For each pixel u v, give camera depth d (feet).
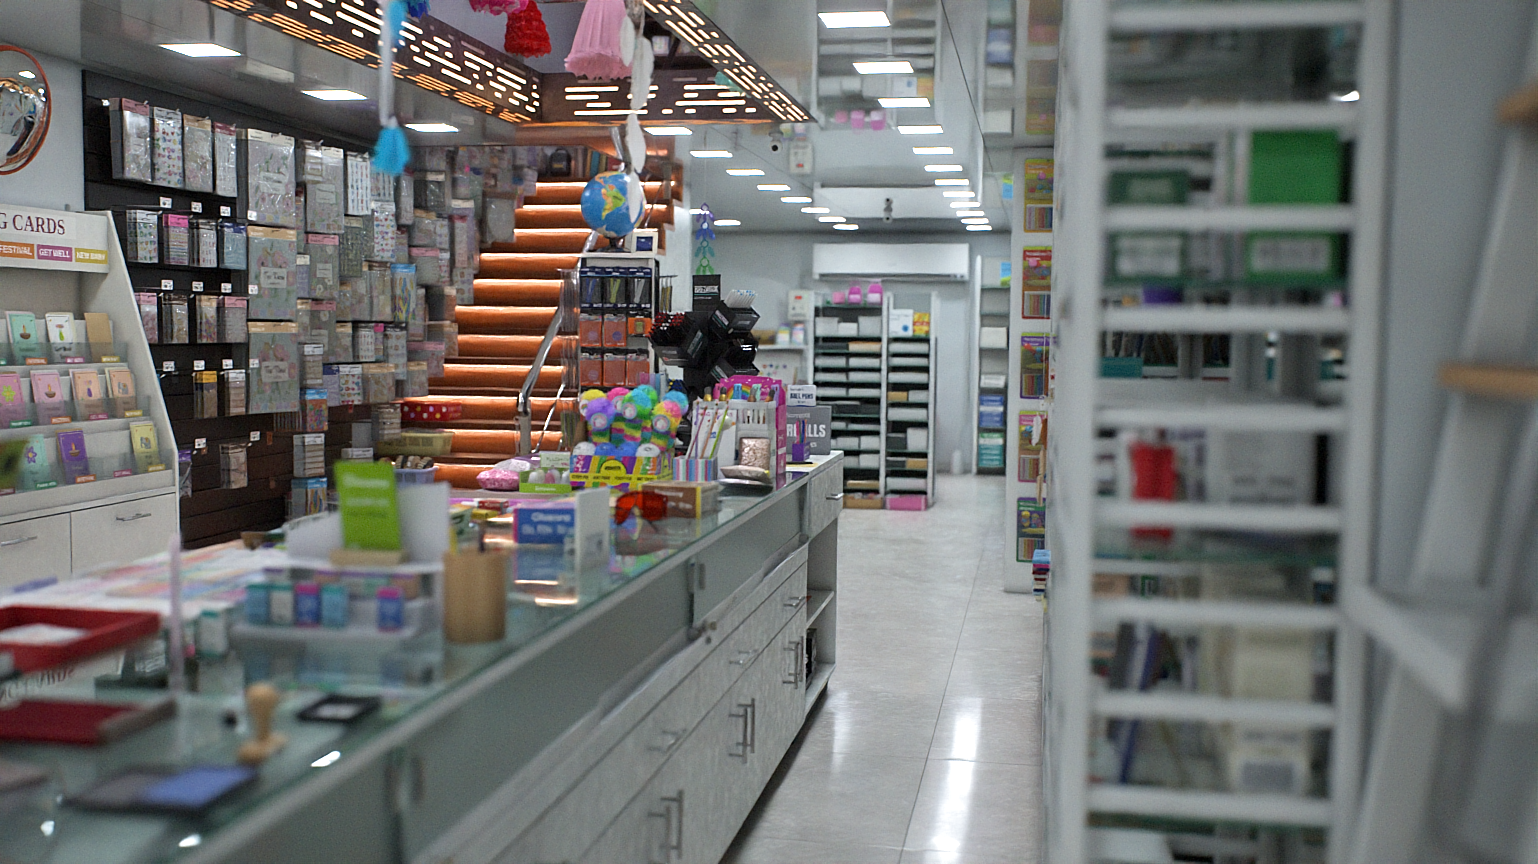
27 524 14.598
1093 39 4.783
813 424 16.964
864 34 14.943
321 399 21.403
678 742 9.745
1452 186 4.589
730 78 17.579
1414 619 4.326
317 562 7.108
